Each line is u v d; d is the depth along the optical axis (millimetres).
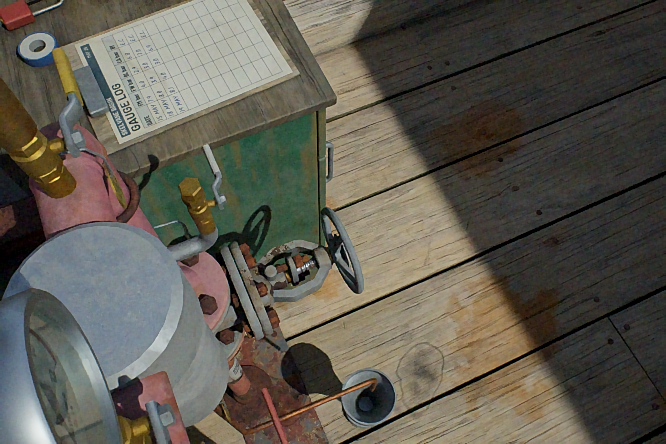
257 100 881
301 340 1634
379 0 1990
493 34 2128
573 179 1869
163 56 910
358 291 922
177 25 937
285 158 996
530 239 1775
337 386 1581
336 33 2021
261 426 1063
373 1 1988
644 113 1983
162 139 850
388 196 1834
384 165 1883
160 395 351
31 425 170
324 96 886
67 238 371
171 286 358
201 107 869
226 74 896
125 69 898
